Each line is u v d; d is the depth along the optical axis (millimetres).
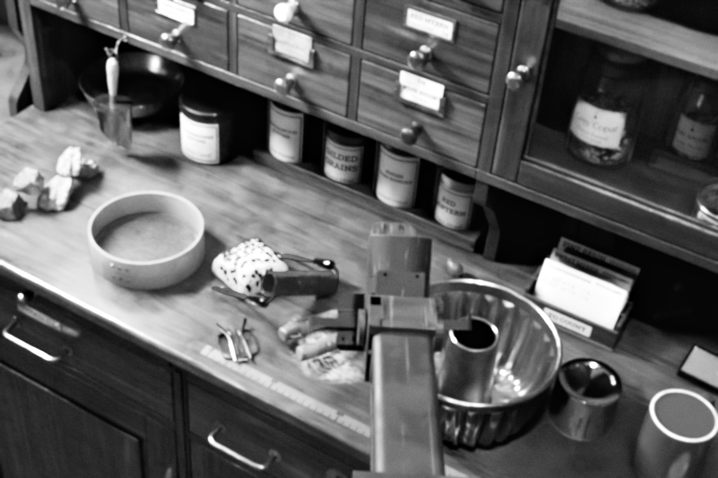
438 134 1426
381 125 1469
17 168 1712
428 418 825
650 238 1341
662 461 1278
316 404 1378
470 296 1422
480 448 1341
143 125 1827
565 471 1323
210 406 1500
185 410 1539
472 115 1382
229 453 1475
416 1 1334
